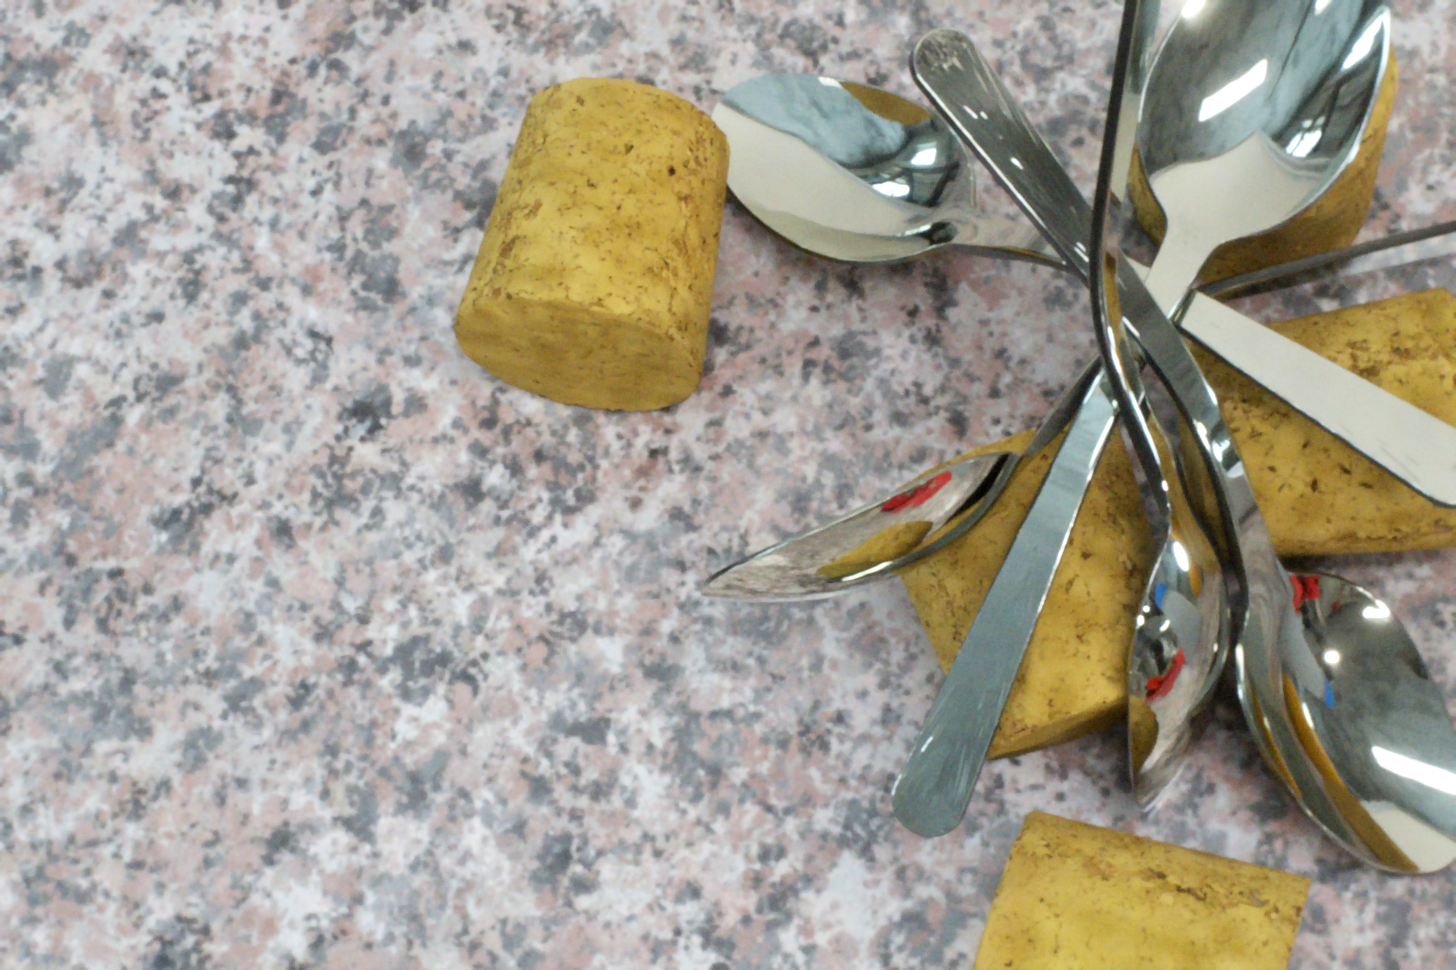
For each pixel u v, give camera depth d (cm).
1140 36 33.6
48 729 41.0
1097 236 35.1
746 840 39.8
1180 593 36.6
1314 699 39.2
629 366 40.2
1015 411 41.6
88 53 44.5
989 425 41.5
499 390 42.2
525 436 42.0
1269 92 38.3
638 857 39.8
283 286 43.0
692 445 41.7
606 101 40.0
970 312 42.1
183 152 43.8
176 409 42.5
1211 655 37.2
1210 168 38.2
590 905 39.7
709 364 42.1
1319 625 39.0
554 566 41.3
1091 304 35.7
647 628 40.9
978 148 36.3
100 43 44.6
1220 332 37.2
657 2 44.1
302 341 42.7
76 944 40.0
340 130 43.8
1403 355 37.7
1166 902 35.8
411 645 41.1
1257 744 37.9
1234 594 40.4
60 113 44.2
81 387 42.7
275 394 42.5
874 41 43.6
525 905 39.7
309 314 42.8
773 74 43.2
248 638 41.3
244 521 41.8
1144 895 35.9
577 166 39.6
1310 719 39.1
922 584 38.2
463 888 39.9
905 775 37.3
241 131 43.9
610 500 41.5
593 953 39.4
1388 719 39.4
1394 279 41.8
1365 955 38.7
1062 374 41.7
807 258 42.6
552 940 39.5
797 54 43.7
